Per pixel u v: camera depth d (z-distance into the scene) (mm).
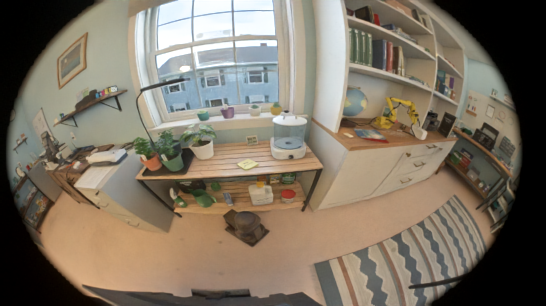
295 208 1088
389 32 278
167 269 529
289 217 1011
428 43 262
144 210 687
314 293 405
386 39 369
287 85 830
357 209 1002
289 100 905
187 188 1042
